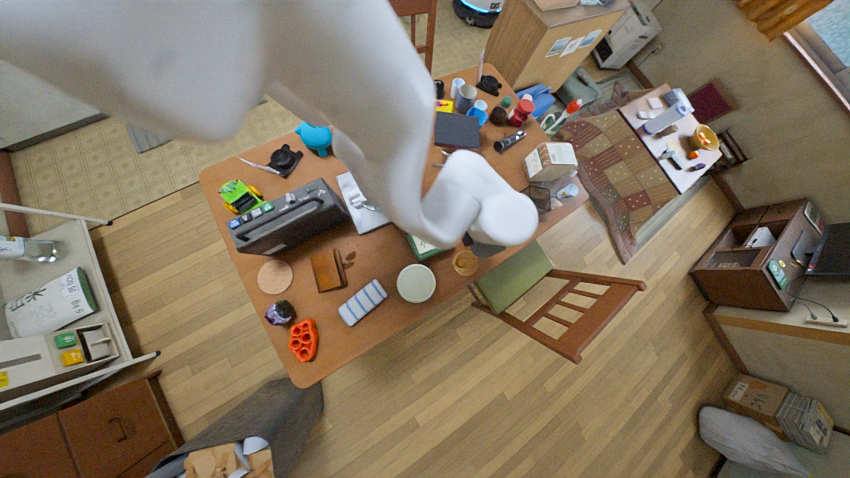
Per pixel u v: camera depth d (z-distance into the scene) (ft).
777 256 4.123
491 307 2.905
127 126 3.849
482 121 2.138
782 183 5.121
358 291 1.827
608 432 4.050
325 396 3.469
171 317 3.339
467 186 0.788
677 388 4.507
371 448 3.395
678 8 5.219
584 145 5.246
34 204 3.321
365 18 0.300
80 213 3.423
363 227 1.896
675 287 5.109
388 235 1.972
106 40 0.171
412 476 3.388
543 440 3.834
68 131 3.672
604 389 4.238
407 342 3.876
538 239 4.753
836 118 4.035
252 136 4.250
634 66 6.658
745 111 5.121
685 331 4.875
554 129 4.602
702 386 4.622
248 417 2.324
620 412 4.180
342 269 1.811
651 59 6.224
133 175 3.710
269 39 0.270
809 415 3.580
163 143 3.903
